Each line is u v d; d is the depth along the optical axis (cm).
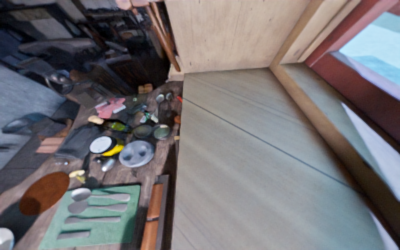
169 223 30.7
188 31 27.6
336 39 24.2
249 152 22.1
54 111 168.4
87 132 48.8
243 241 15.1
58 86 209.3
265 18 25.5
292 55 30.8
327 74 26.5
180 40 29.6
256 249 14.6
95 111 58.2
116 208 32.9
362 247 14.1
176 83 67.5
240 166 20.7
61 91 199.1
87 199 34.8
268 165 20.5
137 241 29.0
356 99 21.9
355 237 14.7
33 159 125.6
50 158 44.4
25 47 78.6
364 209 16.2
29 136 142.6
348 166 18.8
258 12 24.4
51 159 44.1
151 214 28.3
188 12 24.1
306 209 16.6
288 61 32.6
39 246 29.4
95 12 206.1
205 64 37.1
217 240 15.4
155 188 31.6
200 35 28.5
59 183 38.5
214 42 30.3
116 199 34.0
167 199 32.5
